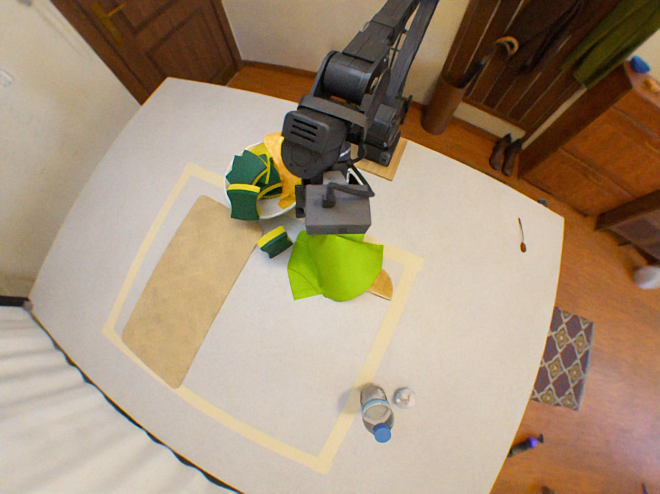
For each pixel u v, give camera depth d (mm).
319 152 244
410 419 503
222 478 452
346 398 522
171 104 787
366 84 241
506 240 627
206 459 466
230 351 552
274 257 618
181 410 502
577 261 1482
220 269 605
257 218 551
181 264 608
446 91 1357
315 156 257
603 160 1065
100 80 939
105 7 760
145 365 532
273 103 765
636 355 1241
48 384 400
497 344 549
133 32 963
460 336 559
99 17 759
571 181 1352
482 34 1060
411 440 487
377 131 527
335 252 439
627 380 1192
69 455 292
